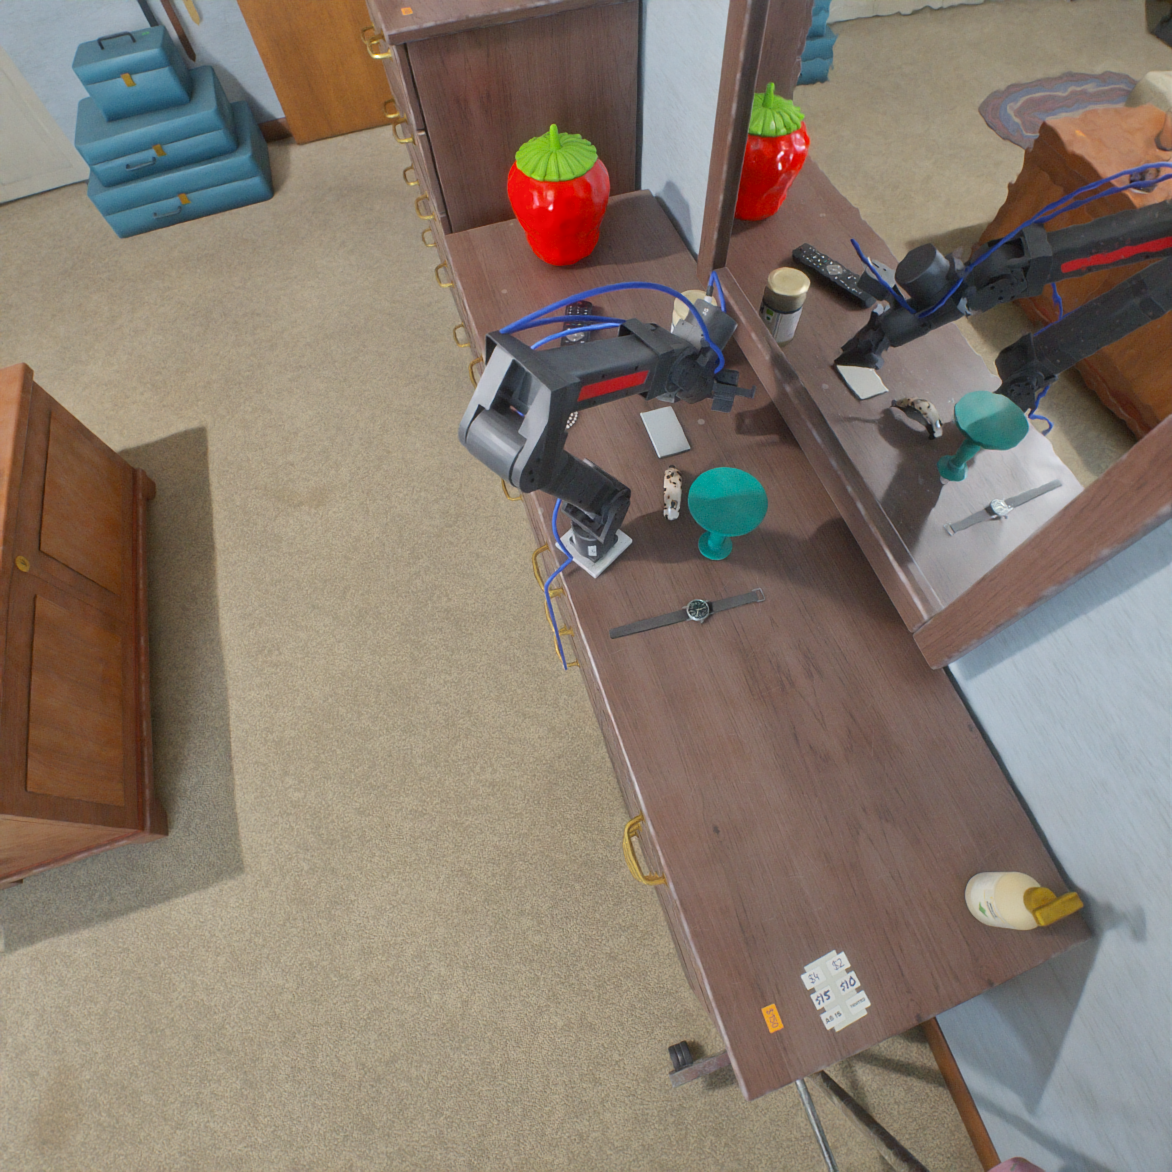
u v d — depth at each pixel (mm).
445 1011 1348
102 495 1675
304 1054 1313
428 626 1747
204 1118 1260
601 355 624
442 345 2210
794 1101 1266
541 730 1616
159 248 2493
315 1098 1276
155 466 2006
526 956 1395
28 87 2346
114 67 2138
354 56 2551
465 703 1651
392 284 2356
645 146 1320
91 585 1527
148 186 2394
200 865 1482
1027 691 735
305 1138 1245
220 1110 1267
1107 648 606
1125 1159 780
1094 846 697
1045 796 755
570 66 1147
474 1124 1257
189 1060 1306
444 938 1412
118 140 2248
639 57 1201
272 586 1809
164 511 1928
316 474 1976
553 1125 1254
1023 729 761
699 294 1007
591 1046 1317
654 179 1333
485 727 1621
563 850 1491
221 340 2247
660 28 1080
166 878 1470
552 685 1669
